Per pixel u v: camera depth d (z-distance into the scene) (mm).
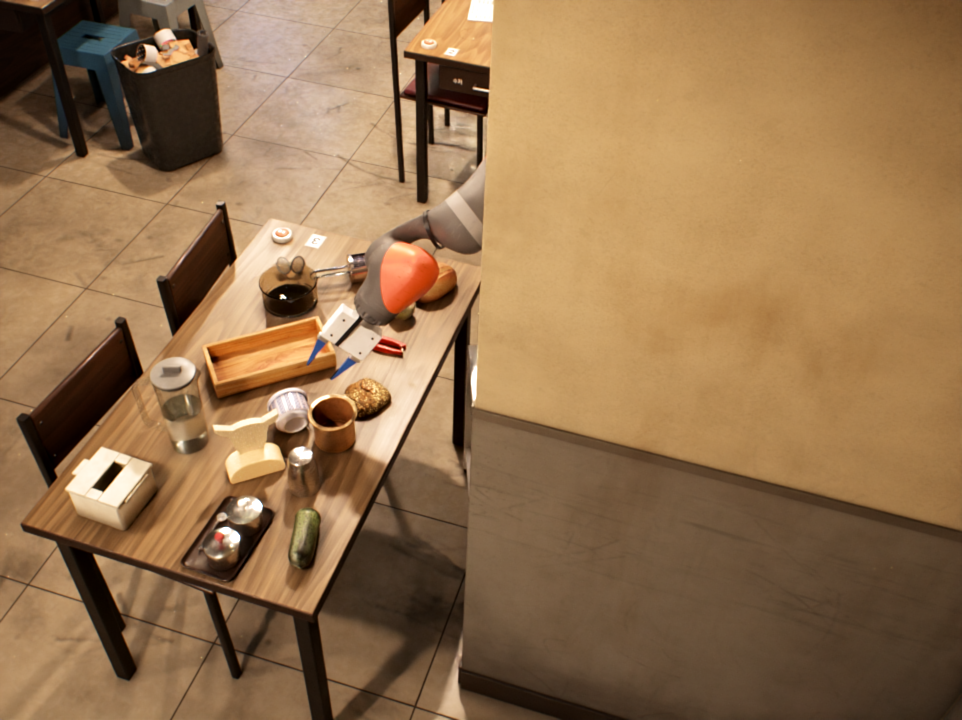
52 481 2270
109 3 5373
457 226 2078
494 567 2222
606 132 1403
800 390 1615
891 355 1514
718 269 1503
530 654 2431
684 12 1255
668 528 1947
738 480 1791
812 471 1730
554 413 1827
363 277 2696
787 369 1594
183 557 2045
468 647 2499
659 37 1287
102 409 2389
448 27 3904
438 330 2606
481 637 2446
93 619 2411
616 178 1449
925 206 1334
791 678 2167
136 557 2054
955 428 1572
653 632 2207
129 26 4697
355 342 2214
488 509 2082
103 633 2450
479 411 1876
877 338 1501
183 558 2045
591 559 2092
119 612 2680
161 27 4634
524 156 1471
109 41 4282
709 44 1273
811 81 1266
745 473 1783
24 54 4829
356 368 2488
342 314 2173
